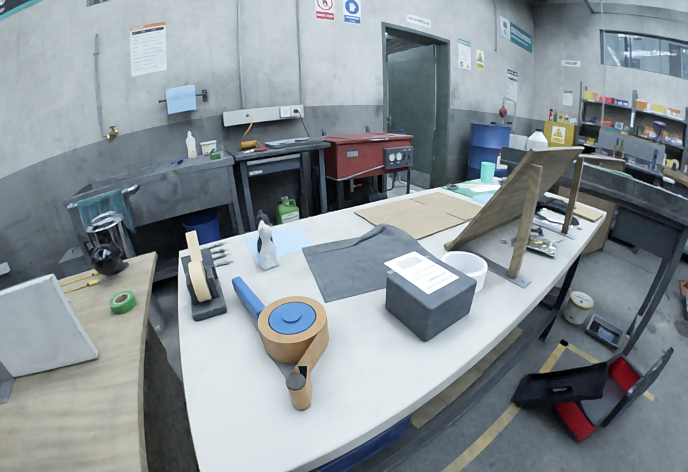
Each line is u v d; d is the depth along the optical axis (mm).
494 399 986
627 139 1999
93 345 309
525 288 513
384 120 2815
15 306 200
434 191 1166
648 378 517
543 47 3815
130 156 1666
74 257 1348
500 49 3448
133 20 1258
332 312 488
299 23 1961
